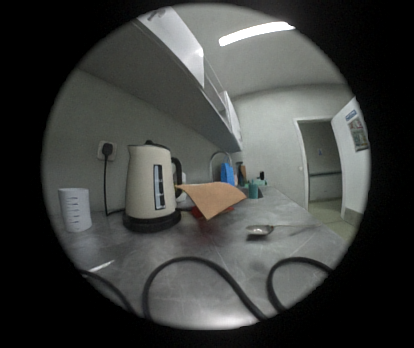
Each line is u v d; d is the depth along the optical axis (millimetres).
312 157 1874
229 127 856
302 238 93
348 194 564
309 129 1918
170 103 445
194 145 788
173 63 222
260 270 67
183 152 659
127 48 115
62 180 104
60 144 97
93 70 119
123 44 97
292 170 1283
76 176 147
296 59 642
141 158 195
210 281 63
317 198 1669
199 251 119
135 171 187
